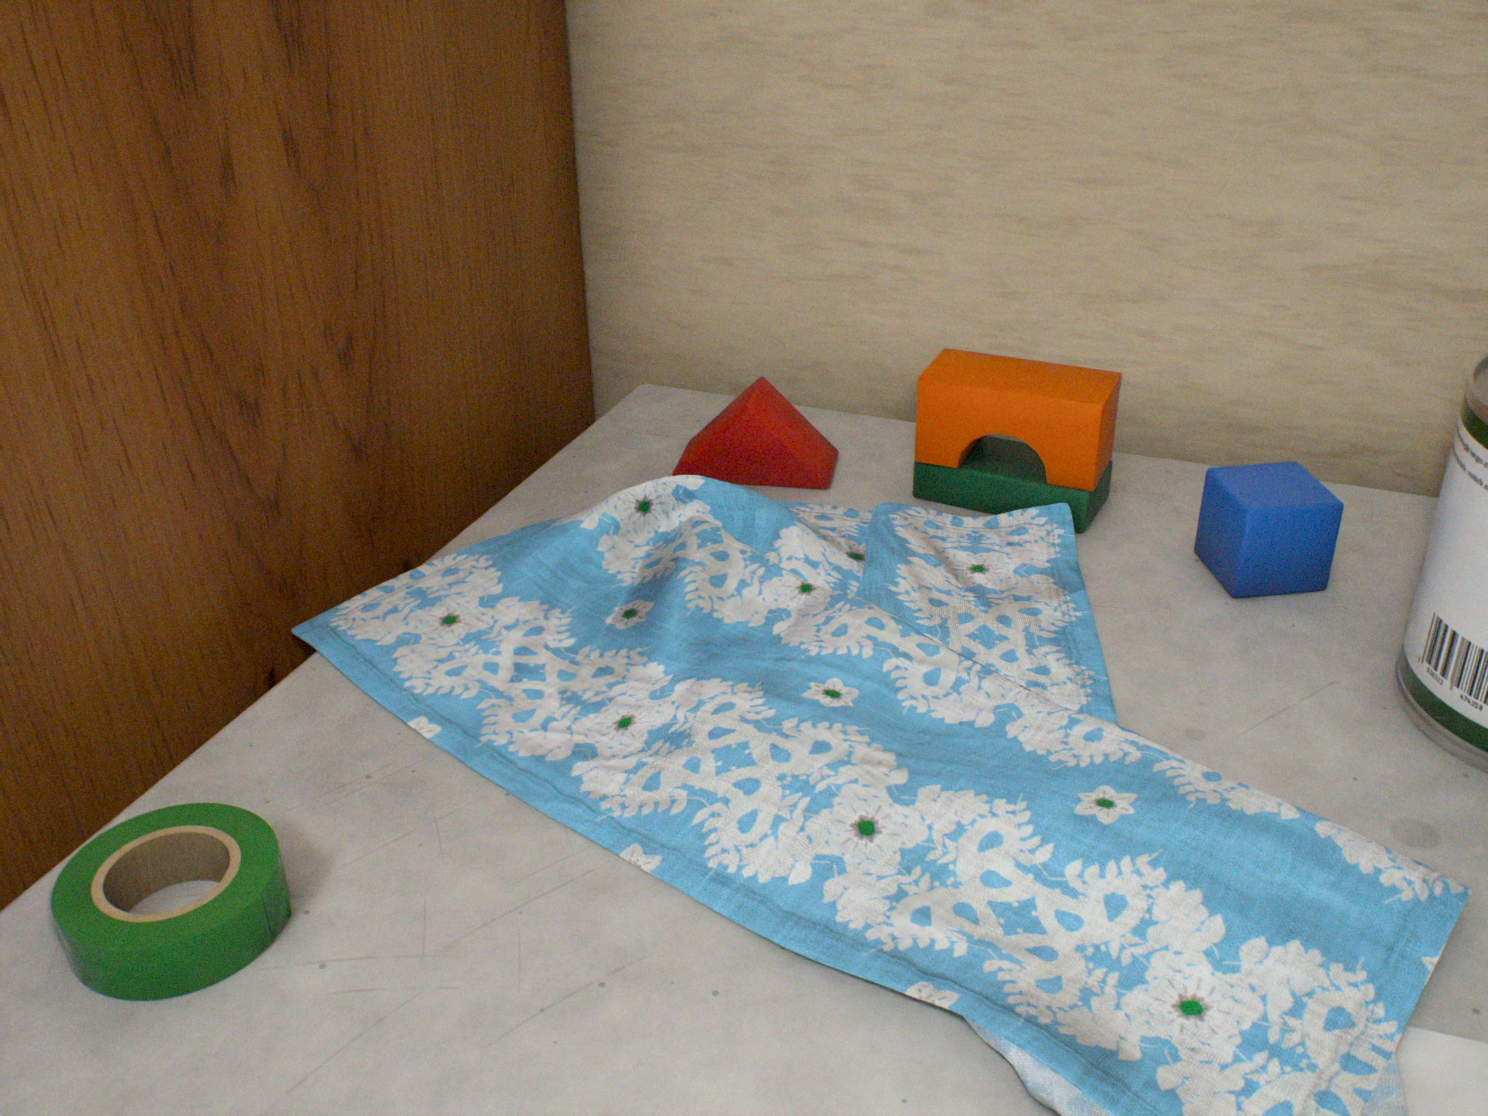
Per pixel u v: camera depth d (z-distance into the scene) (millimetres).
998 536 613
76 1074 371
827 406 765
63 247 456
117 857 416
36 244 446
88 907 398
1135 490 652
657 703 502
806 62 683
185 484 525
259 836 423
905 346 731
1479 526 449
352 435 614
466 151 657
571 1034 380
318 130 560
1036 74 645
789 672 508
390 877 434
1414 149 600
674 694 503
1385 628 546
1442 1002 384
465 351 685
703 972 398
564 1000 390
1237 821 425
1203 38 612
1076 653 533
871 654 518
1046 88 646
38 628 473
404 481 656
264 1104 362
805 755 458
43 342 455
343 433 608
